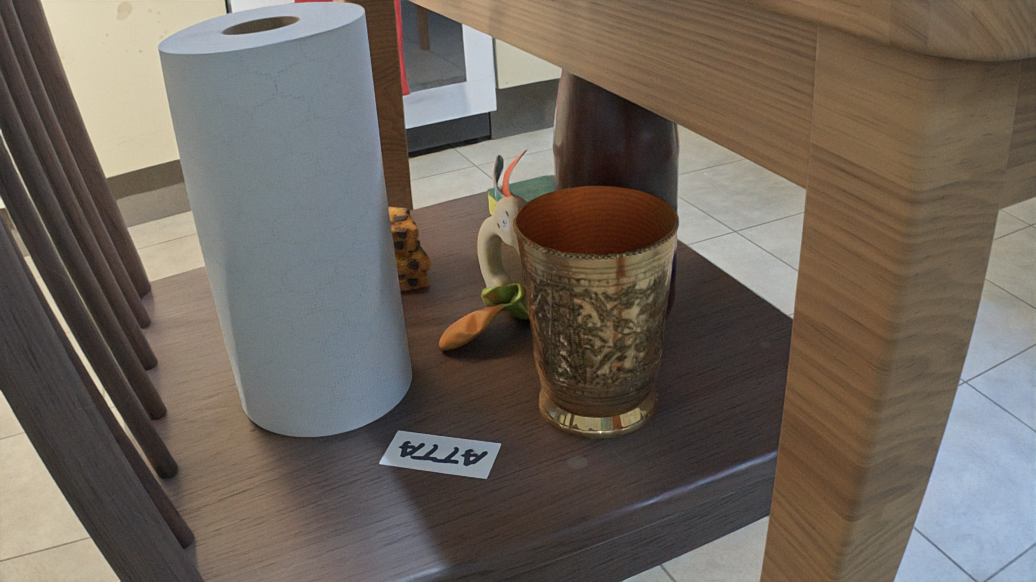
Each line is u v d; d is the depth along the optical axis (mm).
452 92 2055
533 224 490
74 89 1671
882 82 231
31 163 426
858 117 244
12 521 1074
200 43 411
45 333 288
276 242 442
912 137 226
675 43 336
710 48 316
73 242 458
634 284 439
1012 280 1491
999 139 239
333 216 448
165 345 603
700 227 1739
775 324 584
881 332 259
